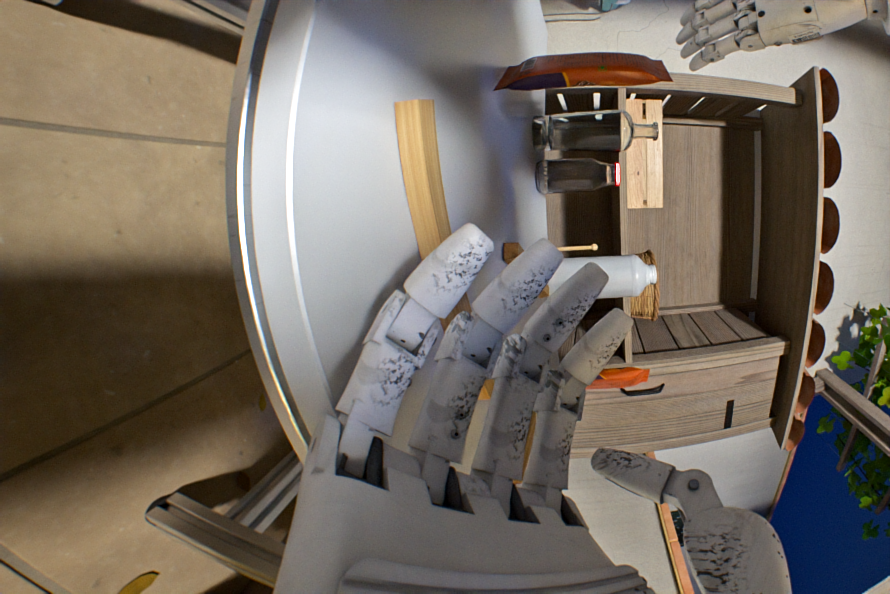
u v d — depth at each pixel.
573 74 0.293
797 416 0.976
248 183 0.065
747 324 1.231
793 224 1.041
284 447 0.310
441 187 0.163
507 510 0.058
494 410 0.076
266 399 0.307
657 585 0.548
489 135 0.285
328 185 0.083
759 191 1.417
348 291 0.094
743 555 0.052
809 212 0.909
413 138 0.133
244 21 0.143
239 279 0.064
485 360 0.078
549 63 0.297
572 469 1.012
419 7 0.124
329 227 0.084
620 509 0.836
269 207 0.059
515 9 0.326
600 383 0.563
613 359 0.952
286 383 0.079
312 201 0.074
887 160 1.532
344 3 0.065
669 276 1.395
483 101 0.260
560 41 1.151
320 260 0.079
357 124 0.097
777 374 1.147
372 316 0.109
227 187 0.057
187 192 0.164
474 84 0.233
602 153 1.256
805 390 1.003
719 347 1.014
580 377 0.101
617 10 1.163
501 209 0.332
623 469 0.084
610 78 0.302
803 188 0.946
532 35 0.446
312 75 0.062
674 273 1.397
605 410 0.950
